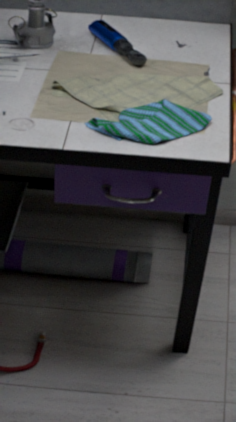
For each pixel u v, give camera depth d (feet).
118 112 6.307
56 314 8.110
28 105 6.343
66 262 8.286
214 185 6.402
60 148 5.934
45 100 6.401
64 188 6.384
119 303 8.262
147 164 5.943
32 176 9.013
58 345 7.807
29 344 7.799
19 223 9.110
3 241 8.011
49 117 6.223
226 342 7.926
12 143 5.955
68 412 7.214
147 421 7.177
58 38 7.187
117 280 8.392
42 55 6.944
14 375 7.504
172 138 6.054
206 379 7.568
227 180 8.851
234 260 8.812
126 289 8.415
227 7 7.423
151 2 7.449
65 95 6.461
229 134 6.202
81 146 5.962
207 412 7.277
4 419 7.119
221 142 6.081
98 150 5.934
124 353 7.769
